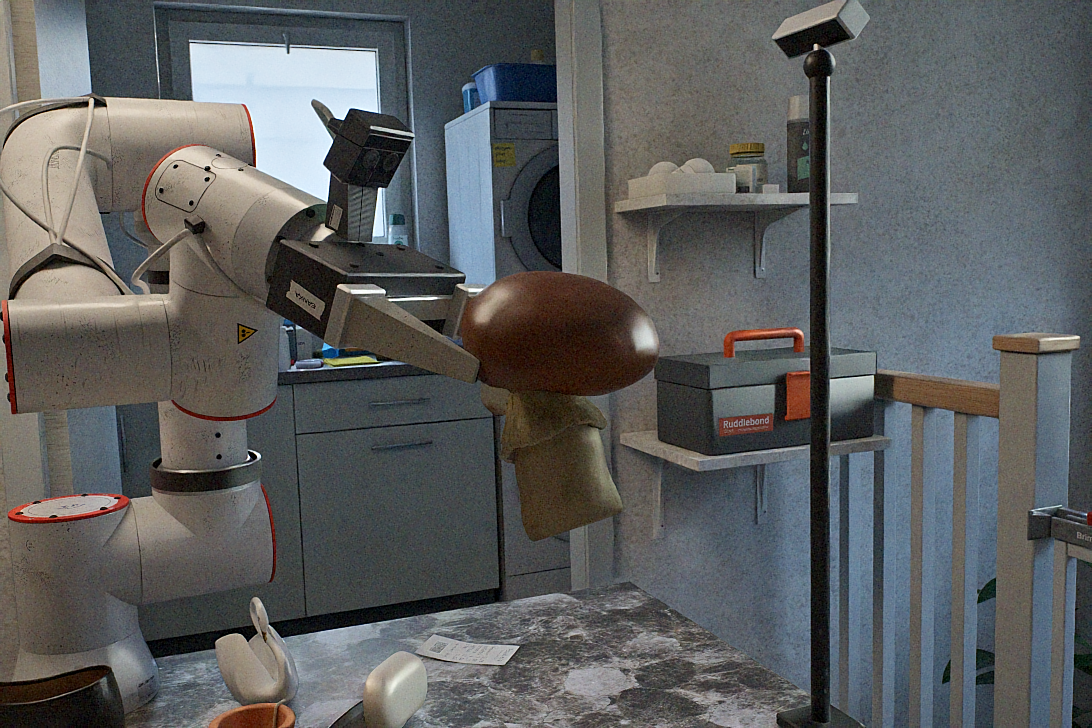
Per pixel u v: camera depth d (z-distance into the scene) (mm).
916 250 1984
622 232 1747
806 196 1655
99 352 675
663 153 1762
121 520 1040
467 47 3820
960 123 1997
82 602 1008
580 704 1019
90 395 685
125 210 1026
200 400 731
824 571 920
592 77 1688
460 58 3814
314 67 3715
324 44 3694
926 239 1991
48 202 776
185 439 1058
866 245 1939
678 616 1263
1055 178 2101
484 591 3470
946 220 2005
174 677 1119
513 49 3887
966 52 1987
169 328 699
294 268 592
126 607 1048
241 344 716
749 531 1898
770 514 1912
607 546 1776
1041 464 1415
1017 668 1463
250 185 661
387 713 910
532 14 3903
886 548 1759
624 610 1291
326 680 1098
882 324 1970
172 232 686
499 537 3466
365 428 3209
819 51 871
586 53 1680
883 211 1947
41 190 836
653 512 1815
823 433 906
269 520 1099
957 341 2043
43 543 993
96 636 1018
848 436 1643
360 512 3216
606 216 1733
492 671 1109
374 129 601
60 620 1002
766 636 1933
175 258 693
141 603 1062
